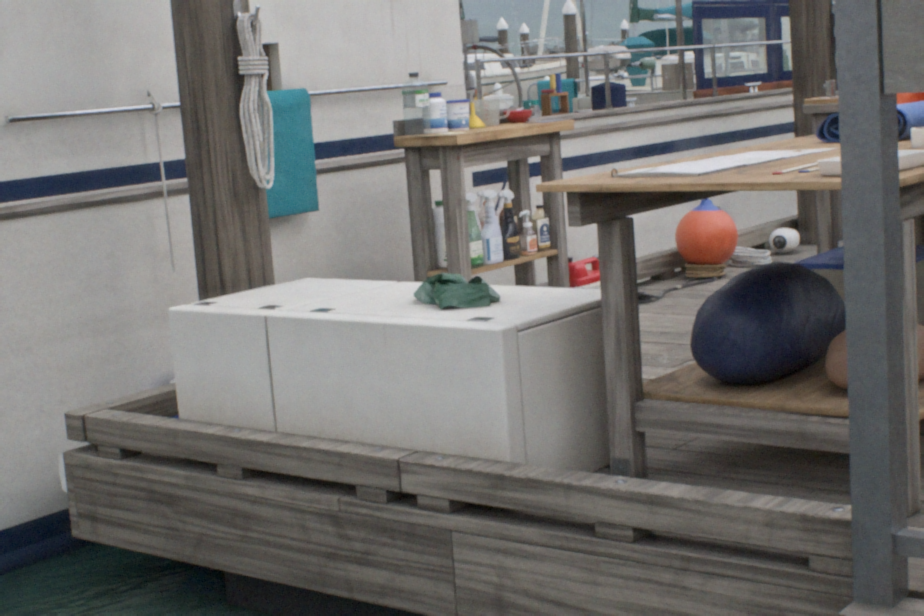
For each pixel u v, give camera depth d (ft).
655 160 25.570
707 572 10.481
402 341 12.355
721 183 10.820
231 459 13.465
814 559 9.991
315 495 12.809
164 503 14.109
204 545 13.847
